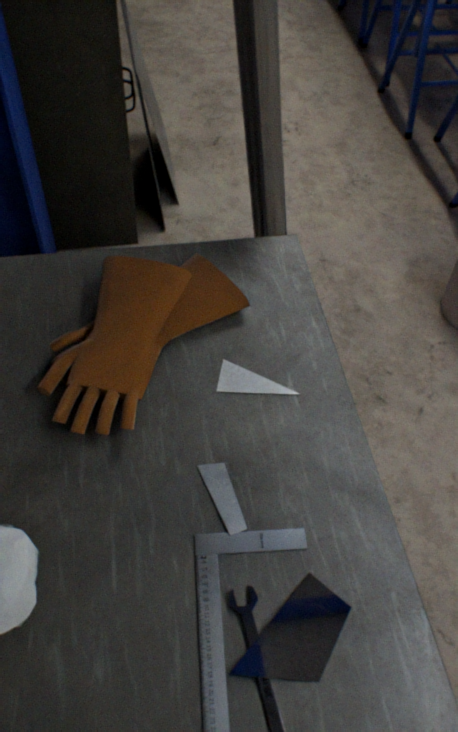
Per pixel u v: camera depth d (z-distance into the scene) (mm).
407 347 2290
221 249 1251
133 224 2475
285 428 1006
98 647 798
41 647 795
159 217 2663
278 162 1232
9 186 2013
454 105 2874
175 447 976
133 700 763
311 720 759
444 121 2974
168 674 782
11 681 770
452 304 2316
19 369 1053
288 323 1141
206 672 783
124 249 1239
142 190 2767
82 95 2030
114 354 1017
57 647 795
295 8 3905
